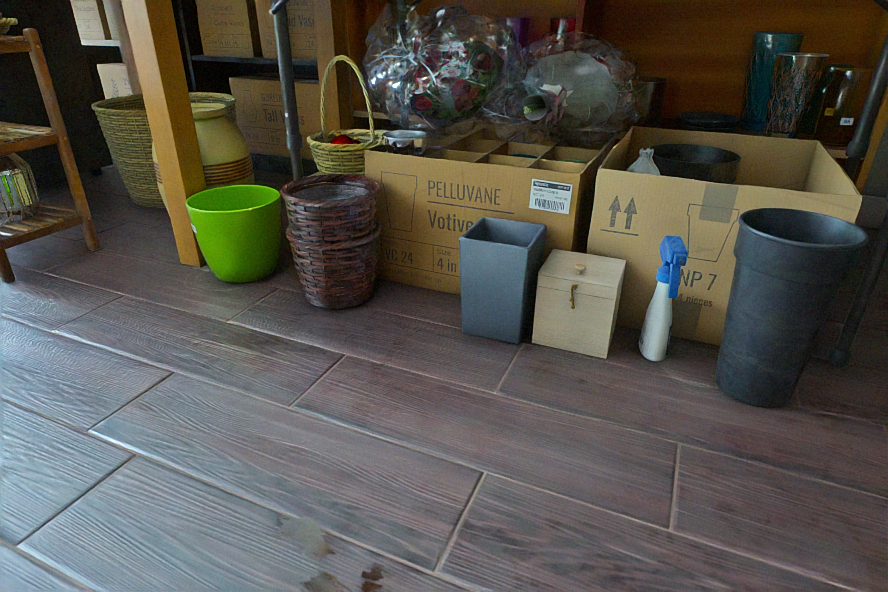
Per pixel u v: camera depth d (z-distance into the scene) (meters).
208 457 0.765
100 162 2.034
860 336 1.060
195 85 2.061
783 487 0.722
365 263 1.115
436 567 0.618
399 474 0.739
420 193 1.140
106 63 2.416
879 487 0.723
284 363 0.969
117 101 1.770
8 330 1.063
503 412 0.854
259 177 2.044
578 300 0.961
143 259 1.369
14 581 0.598
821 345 1.031
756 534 0.656
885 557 0.630
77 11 2.164
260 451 0.776
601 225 1.027
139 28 1.103
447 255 1.176
